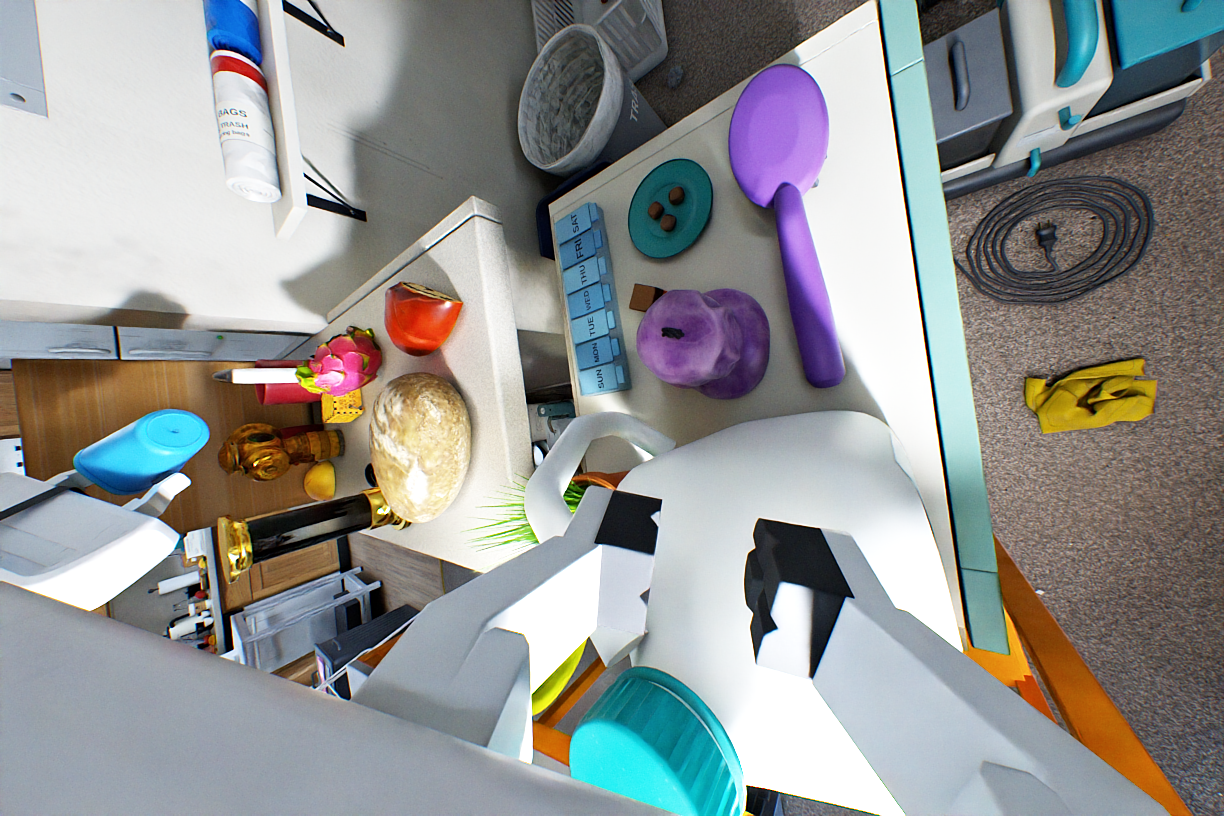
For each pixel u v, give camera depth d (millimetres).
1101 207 685
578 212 383
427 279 441
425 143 876
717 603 118
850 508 123
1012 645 661
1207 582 648
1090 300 704
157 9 550
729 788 85
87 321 521
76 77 484
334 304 689
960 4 781
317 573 3221
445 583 2371
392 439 361
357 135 755
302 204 560
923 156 239
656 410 374
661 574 136
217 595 2727
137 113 523
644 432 258
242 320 598
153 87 538
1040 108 556
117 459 345
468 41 1014
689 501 152
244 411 688
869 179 255
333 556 3325
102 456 345
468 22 1022
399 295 383
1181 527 660
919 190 241
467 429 386
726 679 105
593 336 383
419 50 891
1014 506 785
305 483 710
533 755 333
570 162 967
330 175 708
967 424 235
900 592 115
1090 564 727
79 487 362
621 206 382
